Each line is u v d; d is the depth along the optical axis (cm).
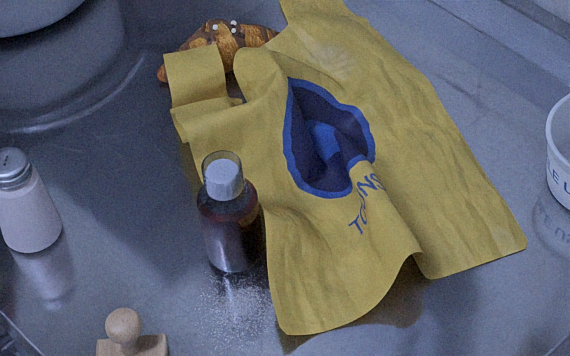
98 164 119.1
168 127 121.6
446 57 125.3
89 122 122.8
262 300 107.5
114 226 114.0
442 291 106.8
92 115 123.4
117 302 108.4
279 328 105.5
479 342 103.2
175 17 132.0
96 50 129.5
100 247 112.5
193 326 106.2
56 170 119.0
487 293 106.3
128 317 99.5
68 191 117.1
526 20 120.6
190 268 110.2
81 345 105.7
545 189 113.3
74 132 122.1
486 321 104.5
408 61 125.3
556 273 107.2
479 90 122.0
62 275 110.7
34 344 106.1
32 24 129.3
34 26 129.7
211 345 104.8
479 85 122.4
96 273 110.6
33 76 127.6
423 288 107.1
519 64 124.0
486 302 105.7
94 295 109.0
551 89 121.4
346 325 105.2
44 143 121.4
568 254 108.4
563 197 110.5
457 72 123.8
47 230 111.0
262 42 125.1
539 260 108.2
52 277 110.6
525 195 113.0
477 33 127.3
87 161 119.4
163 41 129.7
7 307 108.8
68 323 107.3
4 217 108.7
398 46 126.8
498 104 120.6
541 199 112.6
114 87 125.8
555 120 111.1
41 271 111.2
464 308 105.5
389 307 106.1
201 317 106.7
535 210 111.8
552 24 118.9
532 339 103.0
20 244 111.1
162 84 125.6
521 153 116.3
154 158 119.1
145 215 114.6
